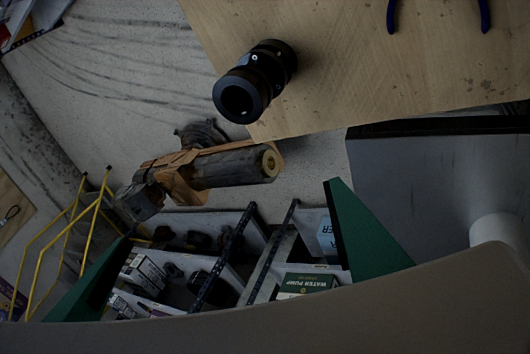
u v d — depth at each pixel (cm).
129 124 199.4
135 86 172.5
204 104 161.7
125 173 246.5
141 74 164.2
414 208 43.5
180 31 135.9
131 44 151.9
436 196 40.4
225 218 206.6
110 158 240.8
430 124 37.2
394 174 41.0
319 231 158.4
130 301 182.4
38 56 190.4
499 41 21.8
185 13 33.0
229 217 203.8
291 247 189.3
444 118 37.2
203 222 222.5
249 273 217.5
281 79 29.3
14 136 228.8
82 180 274.9
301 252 210.2
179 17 130.7
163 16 133.2
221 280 182.3
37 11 141.1
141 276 209.8
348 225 6.6
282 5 28.5
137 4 133.1
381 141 38.5
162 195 164.7
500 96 24.9
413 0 23.2
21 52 195.8
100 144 232.9
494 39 21.9
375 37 27.1
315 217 169.7
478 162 34.1
